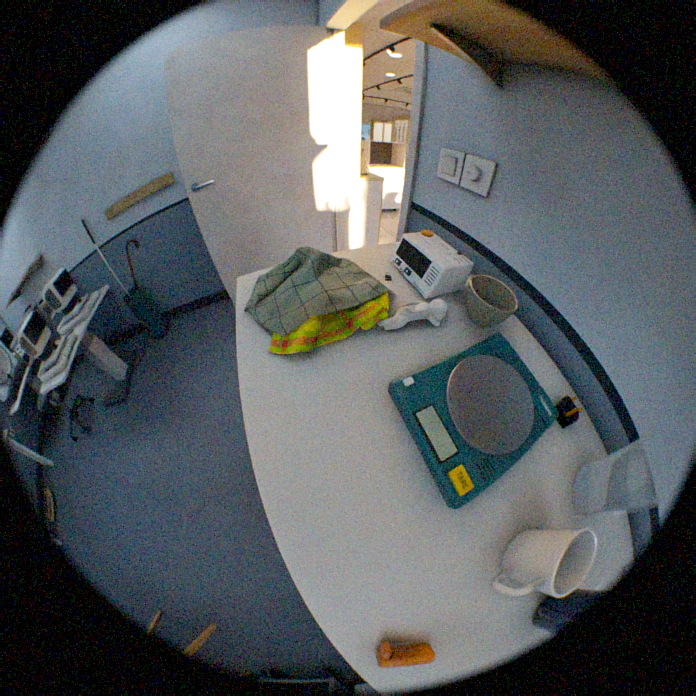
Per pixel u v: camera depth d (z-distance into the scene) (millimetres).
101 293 859
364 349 304
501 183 278
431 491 182
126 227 824
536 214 242
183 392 1127
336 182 1196
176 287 1395
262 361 288
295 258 389
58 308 488
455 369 241
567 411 202
